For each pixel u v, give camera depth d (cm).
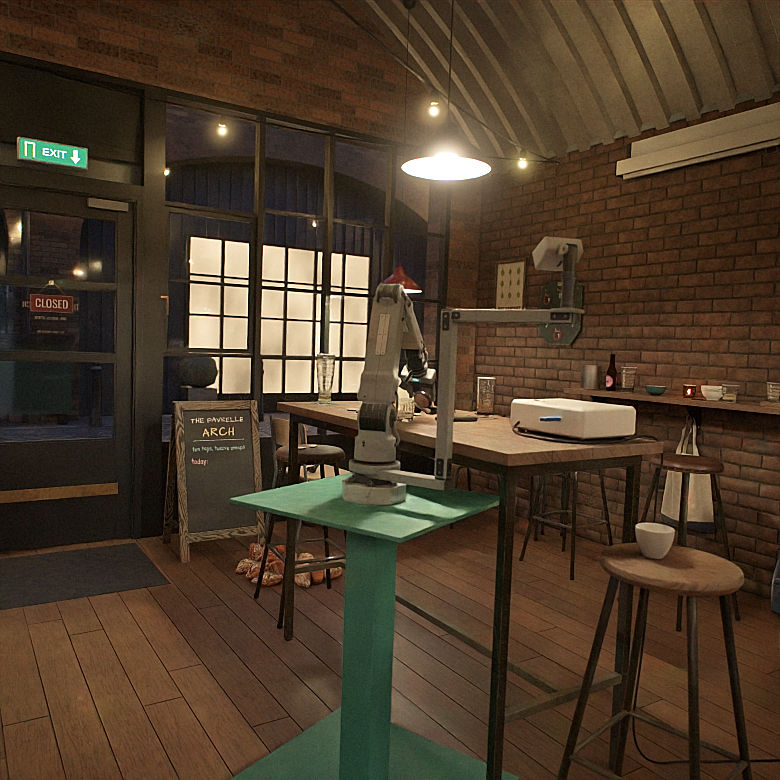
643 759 210.9
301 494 185.0
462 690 249.5
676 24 361.3
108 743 209.2
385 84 491.3
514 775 198.5
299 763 200.5
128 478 419.6
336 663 267.0
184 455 388.7
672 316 401.9
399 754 206.7
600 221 446.0
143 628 292.8
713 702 247.4
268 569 358.5
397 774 197.0
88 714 224.8
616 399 436.3
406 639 291.2
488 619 316.0
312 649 278.5
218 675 254.1
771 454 353.9
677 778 202.1
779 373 350.1
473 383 556.2
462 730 223.4
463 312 161.4
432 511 171.1
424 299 527.1
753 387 361.6
